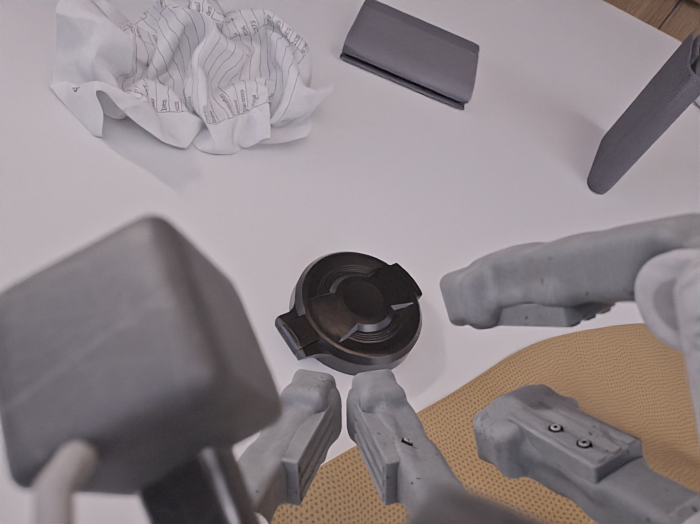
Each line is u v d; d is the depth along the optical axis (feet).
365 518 0.728
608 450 0.424
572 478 0.437
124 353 0.180
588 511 0.435
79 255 0.201
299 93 1.083
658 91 1.233
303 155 1.127
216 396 0.178
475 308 0.464
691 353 0.253
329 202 1.068
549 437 0.456
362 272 0.927
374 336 0.856
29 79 1.021
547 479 0.473
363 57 1.353
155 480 0.218
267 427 0.231
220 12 1.140
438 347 0.938
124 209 0.911
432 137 1.305
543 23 1.924
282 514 0.699
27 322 0.192
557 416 0.478
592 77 1.780
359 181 1.131
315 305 0.854
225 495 0.221
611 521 0.414
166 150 1.019
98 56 0.973
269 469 0.505
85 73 1.013
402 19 1.482
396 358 0.852
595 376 1.000
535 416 0.489
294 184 1.068
